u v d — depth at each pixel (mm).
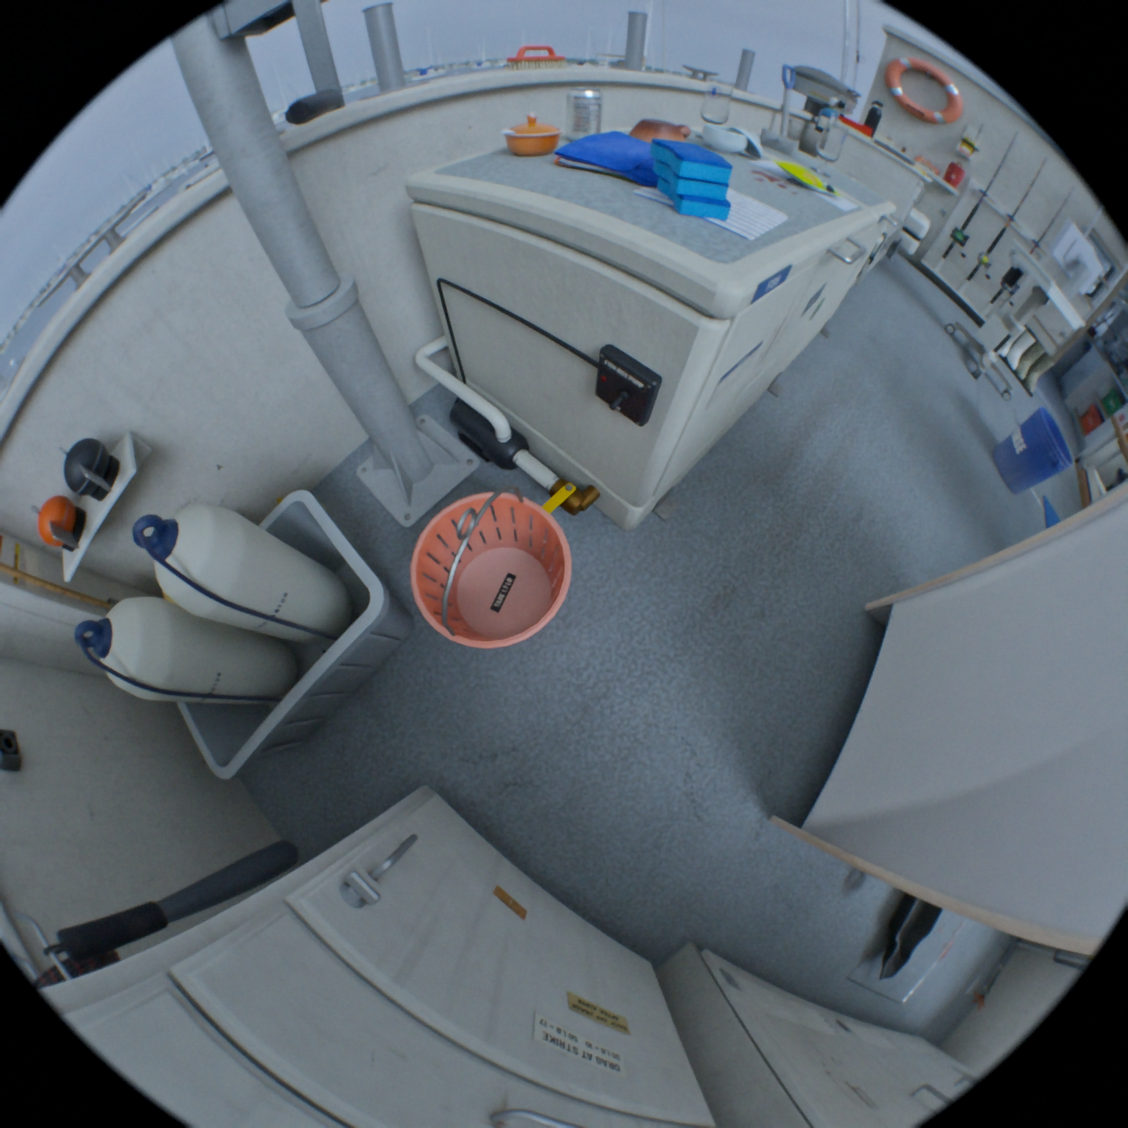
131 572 550
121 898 193
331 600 645
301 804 694
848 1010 444
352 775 721
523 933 412
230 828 551
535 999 282
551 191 337
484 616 816
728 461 928
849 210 414
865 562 851
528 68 354
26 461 211
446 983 239
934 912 488
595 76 383
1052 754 168
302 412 728
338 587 681
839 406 1002
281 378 623
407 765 731
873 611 793
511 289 486
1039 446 699
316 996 136
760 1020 306
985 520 899
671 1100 149
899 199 715
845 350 1092
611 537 869
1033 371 1122
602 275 363
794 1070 158
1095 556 174
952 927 476
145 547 285
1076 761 122
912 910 493
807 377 1032
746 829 682
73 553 327
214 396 520
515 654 798
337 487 914
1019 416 1124
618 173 347
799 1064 173
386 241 556
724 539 867
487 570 844
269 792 697
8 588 195
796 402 996
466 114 389
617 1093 155
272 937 159
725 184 273
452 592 804
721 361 412
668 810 703
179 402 461
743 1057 230
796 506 894
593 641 805
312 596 583
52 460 266
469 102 364
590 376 534
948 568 845
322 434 820
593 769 731
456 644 804
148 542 290
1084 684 153
